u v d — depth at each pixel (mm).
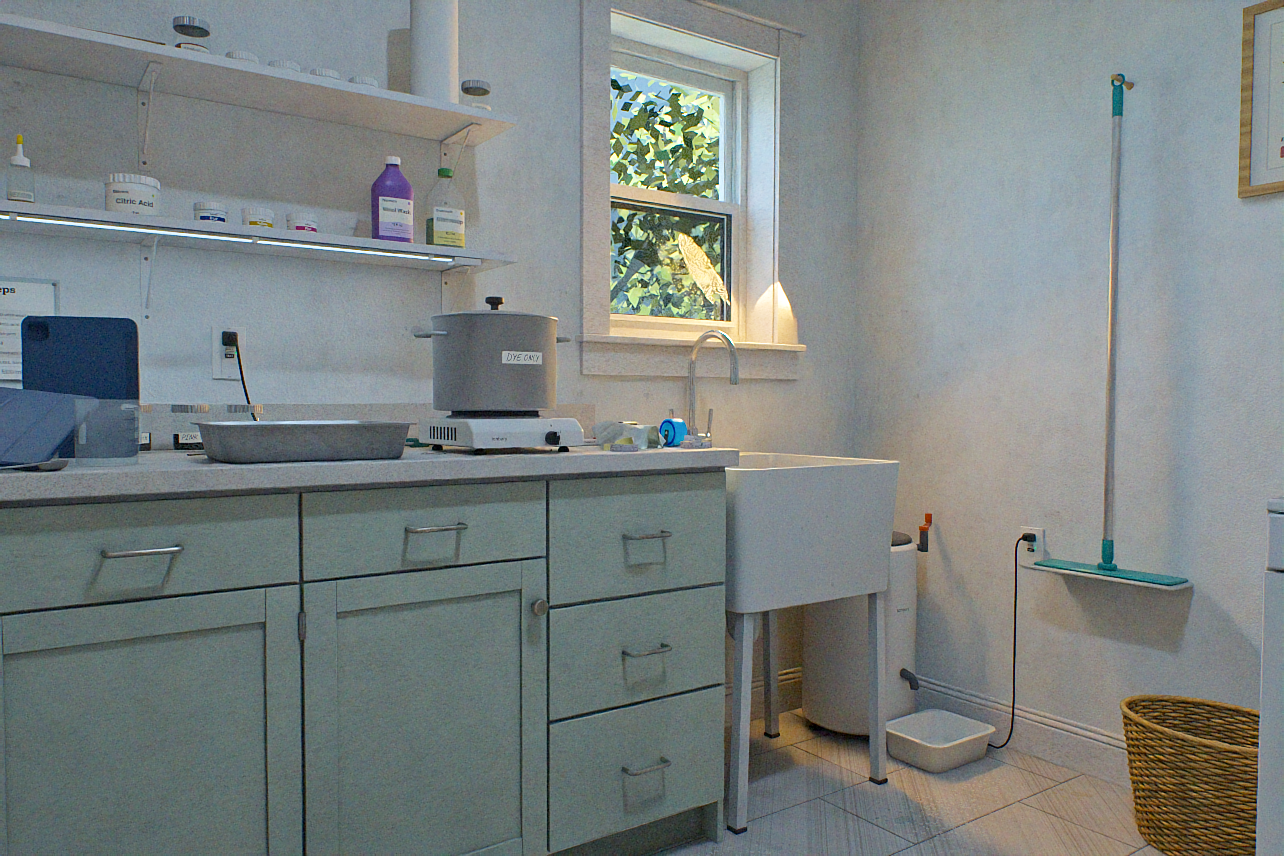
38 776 1343
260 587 1516
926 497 2943
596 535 1875
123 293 1908
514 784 1792
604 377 2591
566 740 1850
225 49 2004
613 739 1915
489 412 1868
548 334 1901
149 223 1718
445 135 2237
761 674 2972
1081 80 2500
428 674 1683
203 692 1467
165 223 1734
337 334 2162
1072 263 2531
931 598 2935
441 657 1697
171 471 1400
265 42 2050
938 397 2898
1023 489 2665
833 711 2747
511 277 2416
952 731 2738
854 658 2712
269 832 1525
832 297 3102
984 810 2291
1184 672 2312
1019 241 2660
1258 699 2177
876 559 2377
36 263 1821
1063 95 2542
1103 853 2073
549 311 2484
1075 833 2169
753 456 2749
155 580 1417
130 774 1411
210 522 1459
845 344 3145
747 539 2121
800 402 3032
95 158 1872
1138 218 2383
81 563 1360
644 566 1946
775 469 2143
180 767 1451
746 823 2216
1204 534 2268
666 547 1978
